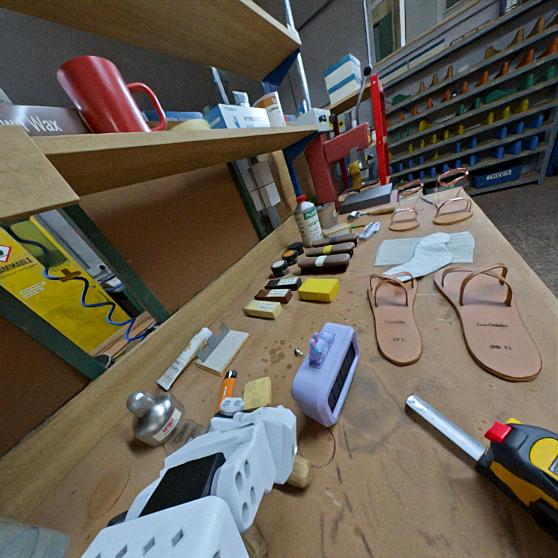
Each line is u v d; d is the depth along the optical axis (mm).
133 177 386
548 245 1458
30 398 362
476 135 2413
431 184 2843
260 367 380
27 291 1446
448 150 2598
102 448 359
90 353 851
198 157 448
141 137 271
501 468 151
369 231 698
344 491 201
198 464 88
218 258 727
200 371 434
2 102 359
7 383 342
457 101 2330
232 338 474
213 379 400
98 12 353
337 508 193
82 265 2067
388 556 161
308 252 674
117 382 400
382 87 1399
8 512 289
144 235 526
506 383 224
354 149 944
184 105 3078
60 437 334
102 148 236
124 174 348
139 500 83
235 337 473
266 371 365
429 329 315
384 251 567
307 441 249
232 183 796
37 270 1489
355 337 290
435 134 2569
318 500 203
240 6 461
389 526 173
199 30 475
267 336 449
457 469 186
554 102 1889
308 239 798
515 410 204
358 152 1038
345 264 557
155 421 309
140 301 509
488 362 241
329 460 226
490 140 2314
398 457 207
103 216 456
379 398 260
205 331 509
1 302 322
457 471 185
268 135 537
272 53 684
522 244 1562
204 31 484
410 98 2303
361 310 406
